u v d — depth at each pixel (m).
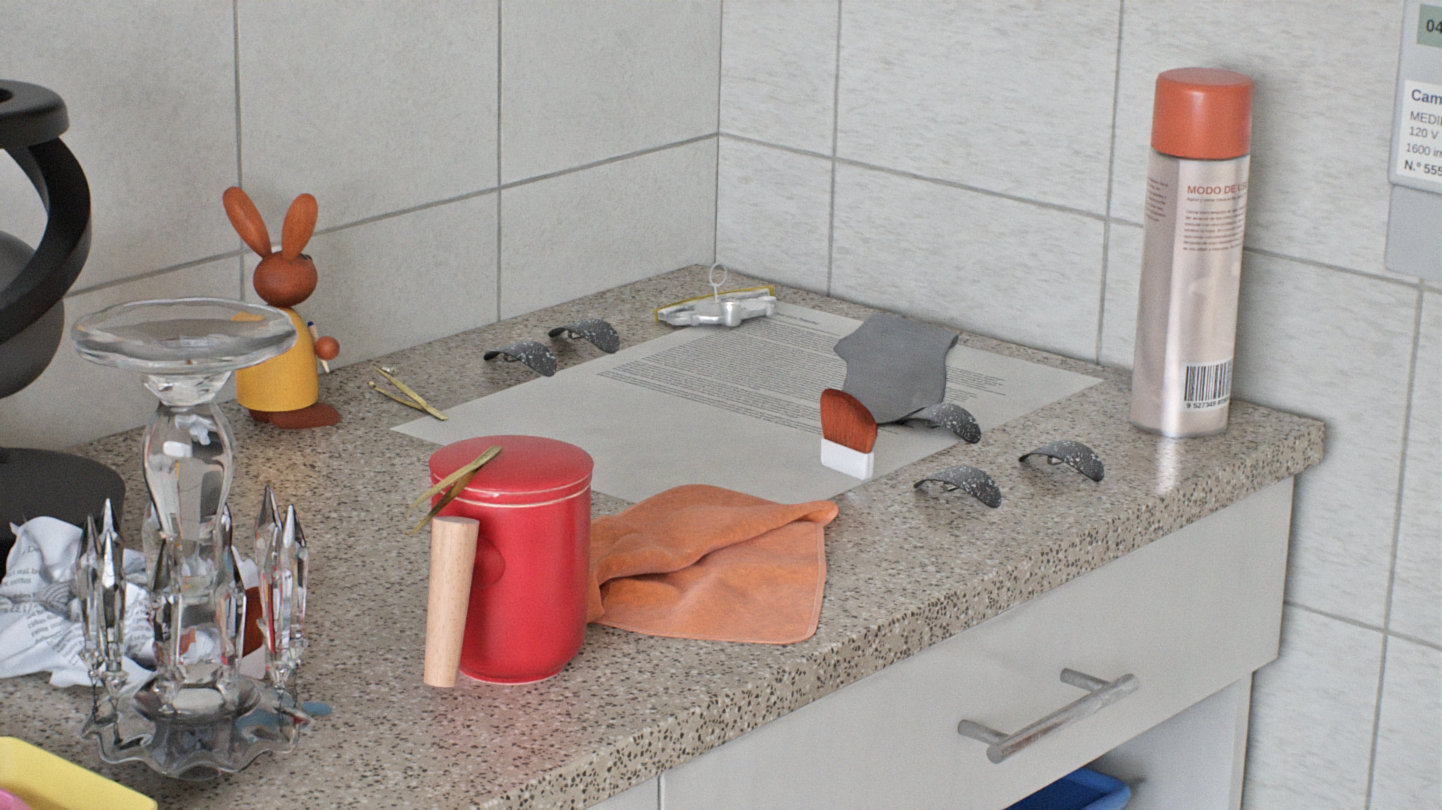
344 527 1.872
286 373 2.024
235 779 1.533
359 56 2.125
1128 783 2.269
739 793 1.709
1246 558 2.107
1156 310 2.055
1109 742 2.018
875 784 1.813
